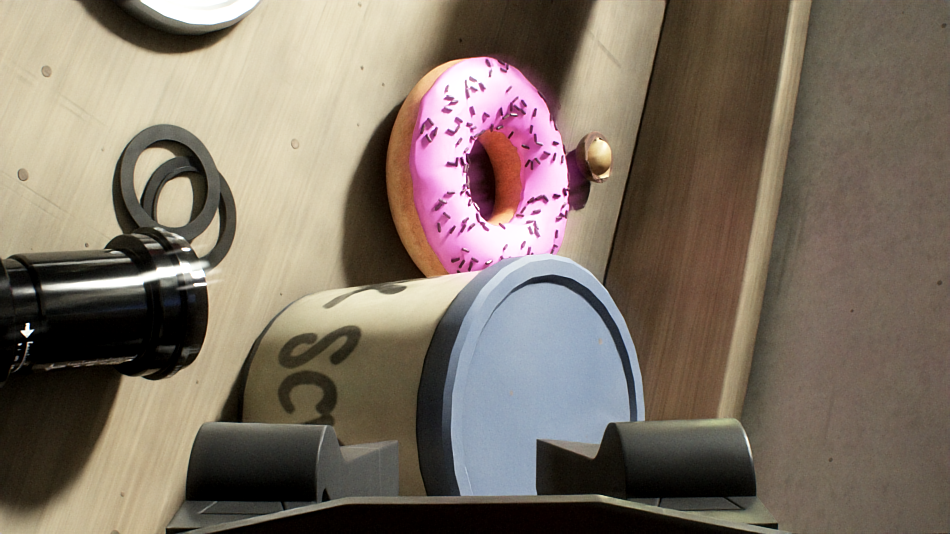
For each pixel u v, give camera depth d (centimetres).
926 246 53.4
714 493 16.8
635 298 60.9
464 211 50.4
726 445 17.0
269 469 16.9
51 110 40.4
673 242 60.8
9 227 39.0
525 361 39.9
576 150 61.1
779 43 61.8
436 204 49.6
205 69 45.3
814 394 54.1
